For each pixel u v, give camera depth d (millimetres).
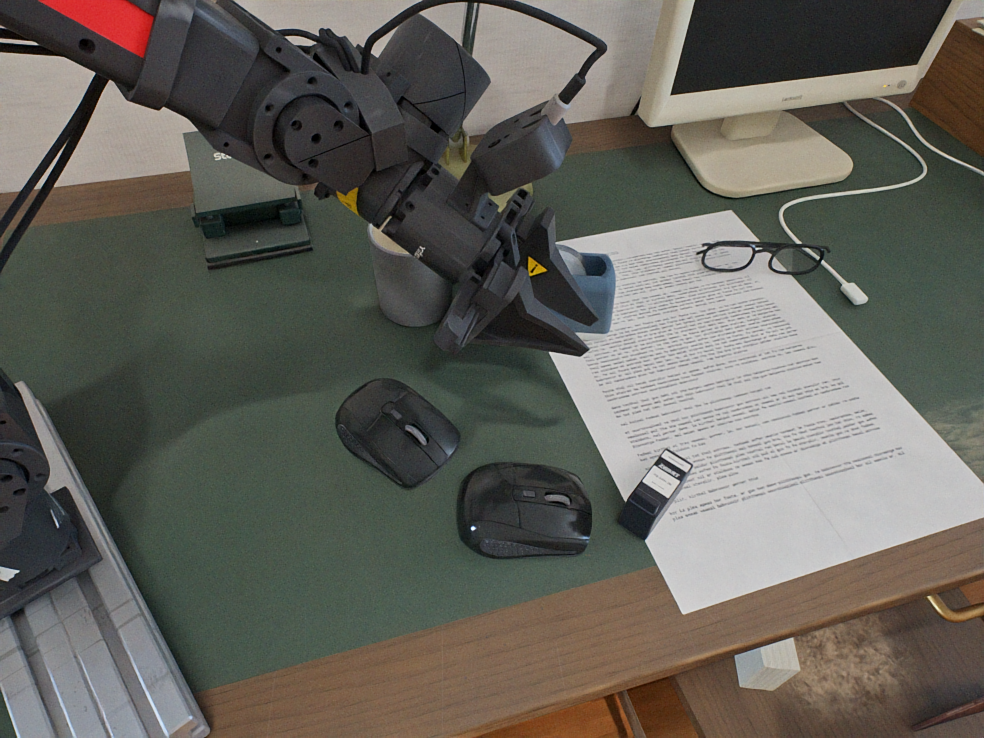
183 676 436
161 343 626
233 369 608
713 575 491
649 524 482
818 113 948
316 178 348
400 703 429
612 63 888
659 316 668
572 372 616
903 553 508
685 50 701
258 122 317
